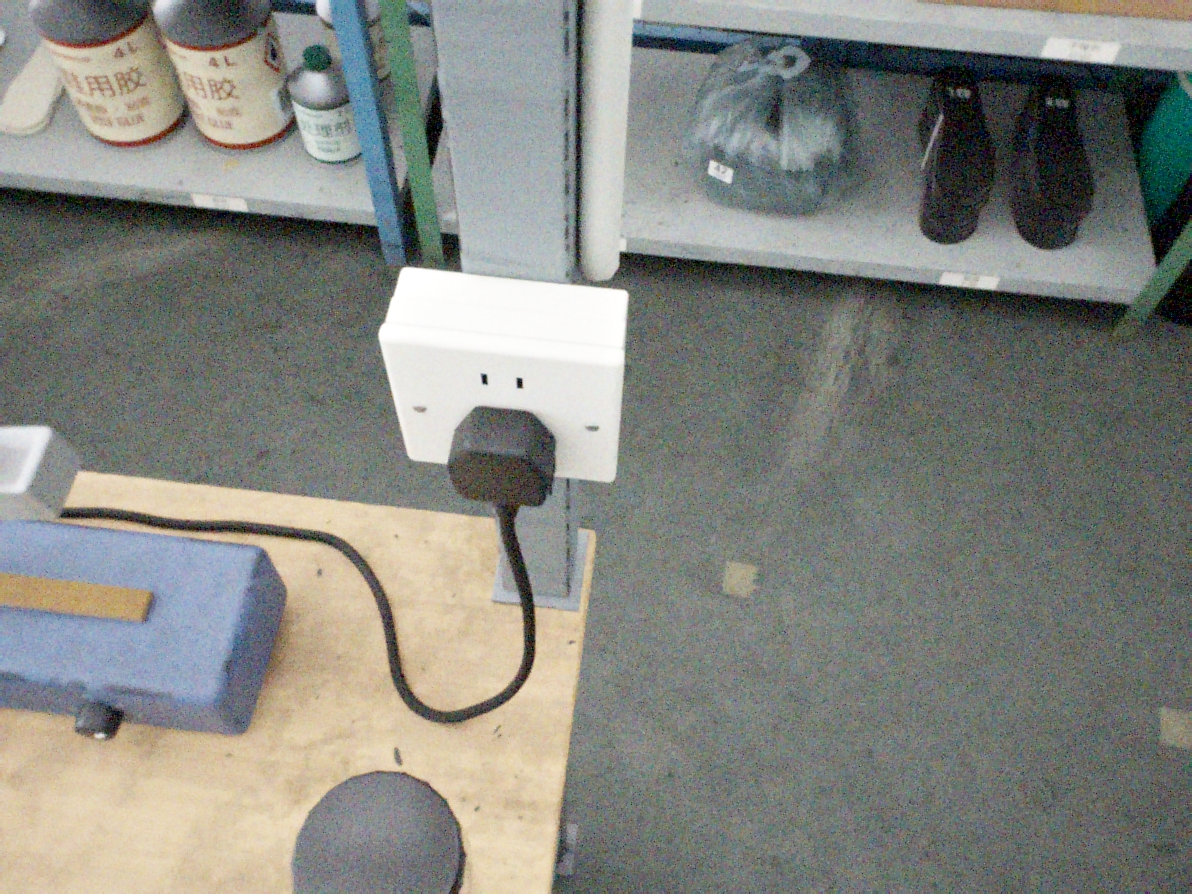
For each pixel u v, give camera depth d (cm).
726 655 147.0
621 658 146.5
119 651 55.1
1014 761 140.5
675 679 145.1
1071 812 137.3
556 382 39.0
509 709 61.2
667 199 173.9
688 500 159.2
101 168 174.5
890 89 188.5
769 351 173.6
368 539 66.4
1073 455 164.8
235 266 180.1
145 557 57.9
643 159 178.4
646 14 135.0
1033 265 168.4
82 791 58.3
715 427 165.9
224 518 67.0
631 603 150.6
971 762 140.3
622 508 158.3
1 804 57.9
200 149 177.2
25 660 54.8
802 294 179.8
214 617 56.2
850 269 169.8
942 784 138.8
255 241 183.0
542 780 59.2
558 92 32.3
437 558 65.9
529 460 39.9
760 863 133.3
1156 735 142.7
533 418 40.5
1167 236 171.7
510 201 36.4
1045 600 152.3
